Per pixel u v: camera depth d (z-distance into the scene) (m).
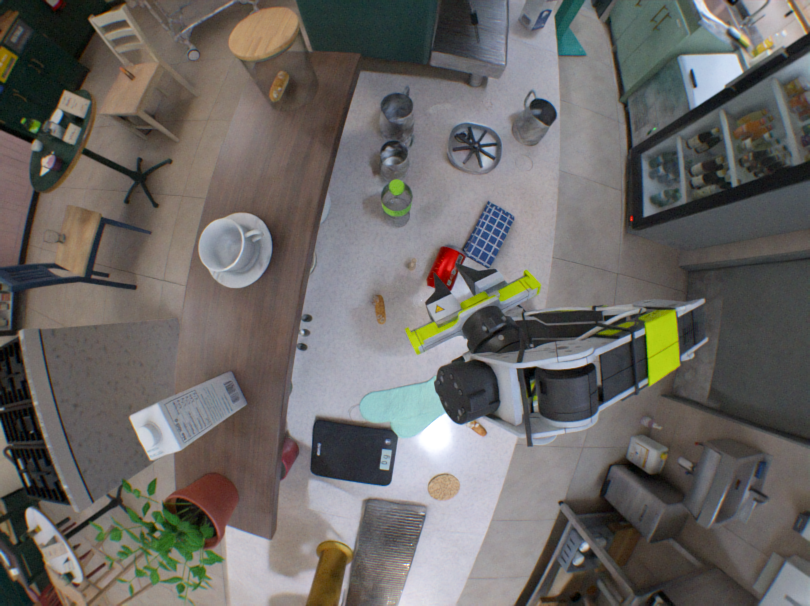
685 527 0.980
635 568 1.155
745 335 1.060
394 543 0.656
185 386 0.479
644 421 1.499
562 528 1.514
